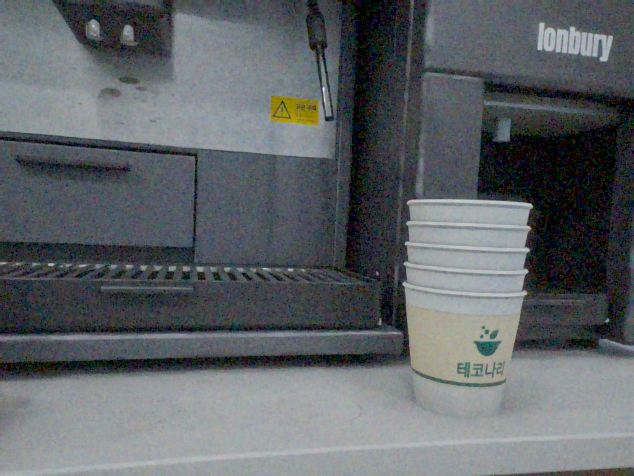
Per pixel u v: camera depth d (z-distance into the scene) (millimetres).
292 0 527
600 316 473
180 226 512
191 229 515
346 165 553
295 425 290
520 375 413
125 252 511
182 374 374
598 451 301
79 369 378
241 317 381
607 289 493
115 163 480
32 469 233
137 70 496
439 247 304
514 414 326
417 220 322
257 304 383
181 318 371
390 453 271
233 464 251
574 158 601
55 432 271
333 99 543
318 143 542
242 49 518
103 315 358
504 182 616
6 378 353
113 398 322
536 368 437
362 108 553
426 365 320
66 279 352
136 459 244
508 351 316
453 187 420
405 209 433
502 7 420
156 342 363
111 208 496
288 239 543
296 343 387
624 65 450
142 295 363
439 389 316
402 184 447
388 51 484
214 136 517
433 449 277
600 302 473
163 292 355
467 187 423
